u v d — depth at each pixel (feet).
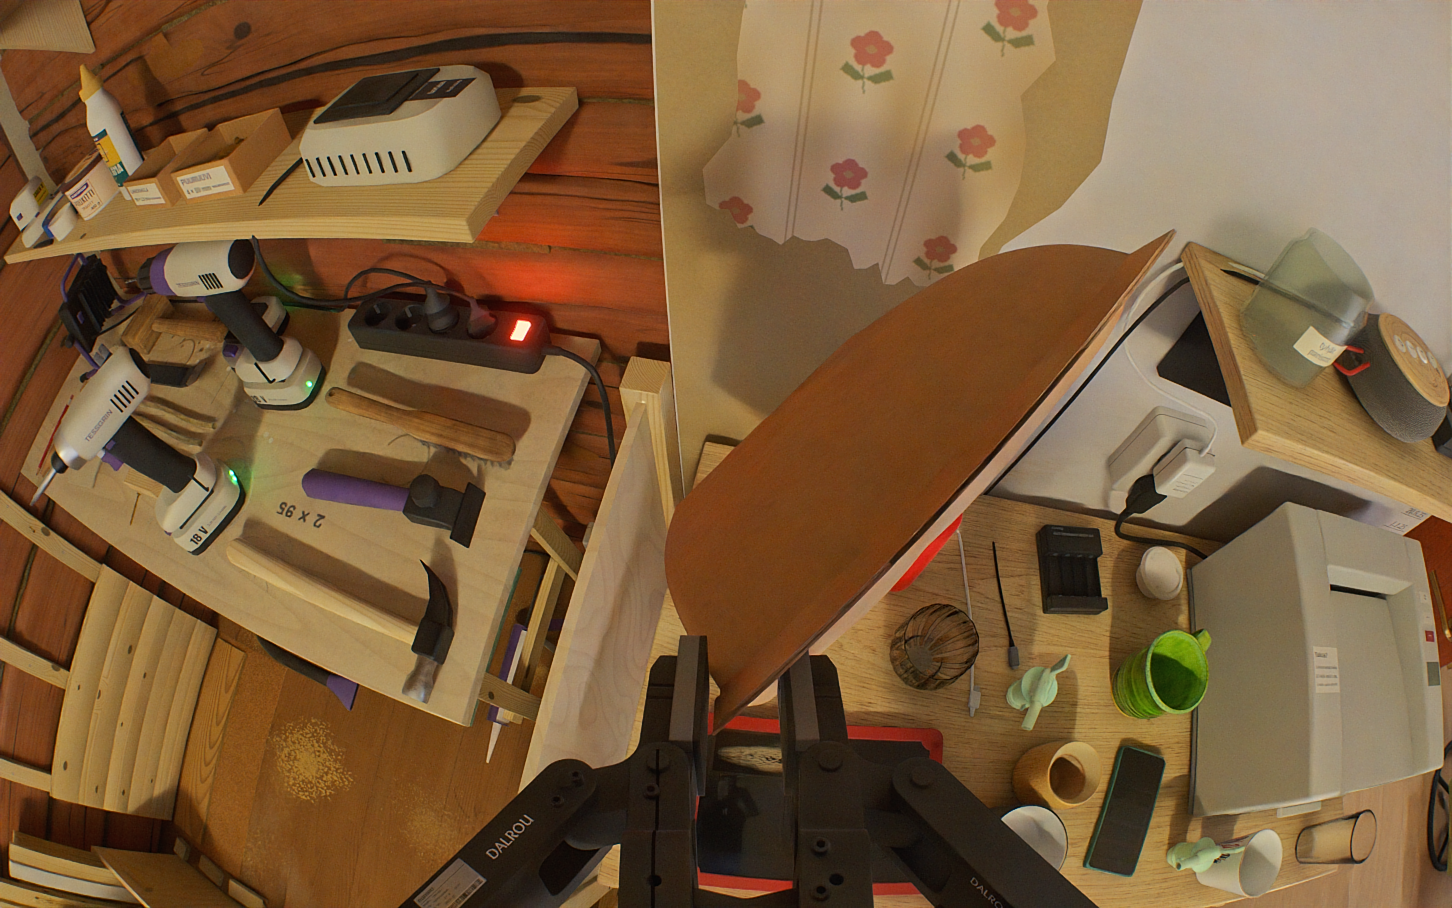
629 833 0.316
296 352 1.956
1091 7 0.867
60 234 1.219
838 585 0.496
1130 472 1.968
